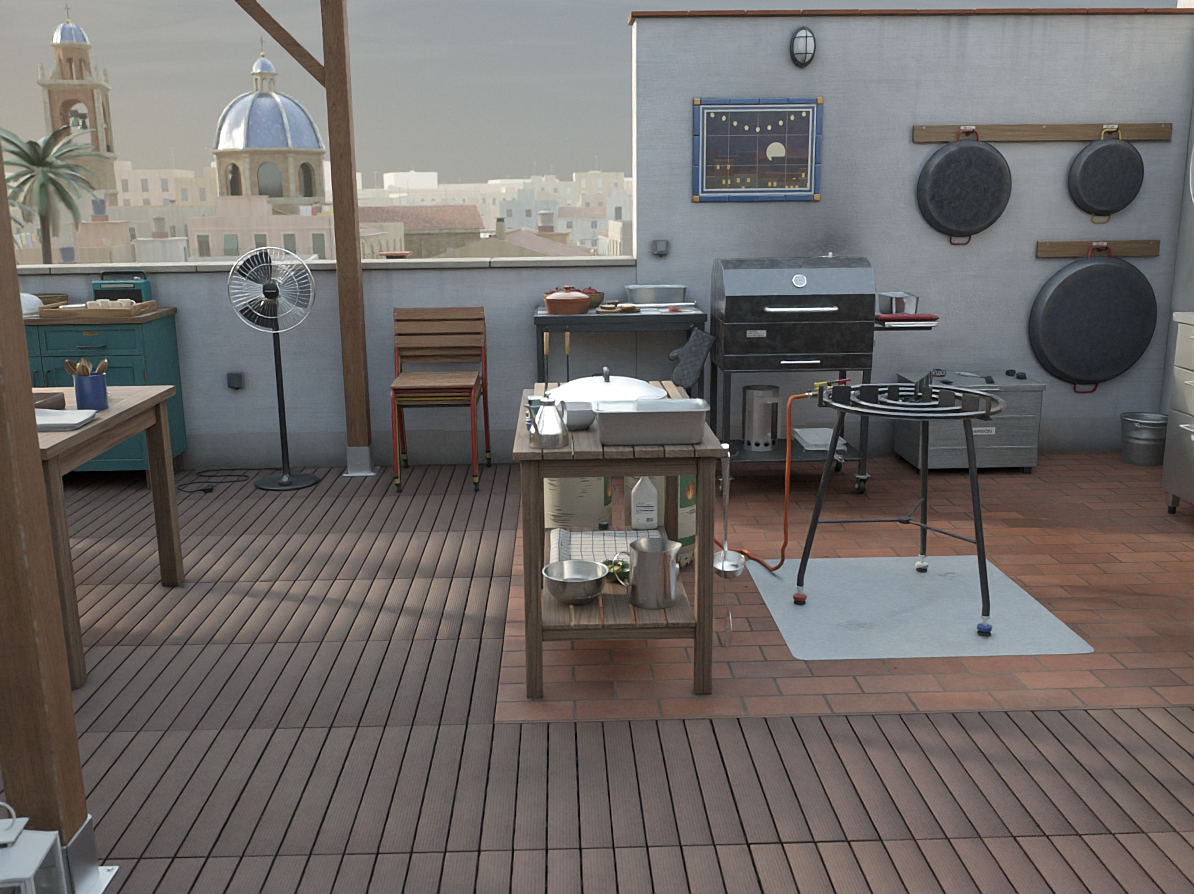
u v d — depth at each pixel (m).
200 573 4.226
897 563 4.235
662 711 3.041
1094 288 5.728
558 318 5.219
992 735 2.880
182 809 2.576
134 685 3.248
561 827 2.485
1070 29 5.515
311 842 2.438
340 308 5.539
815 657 3.381
